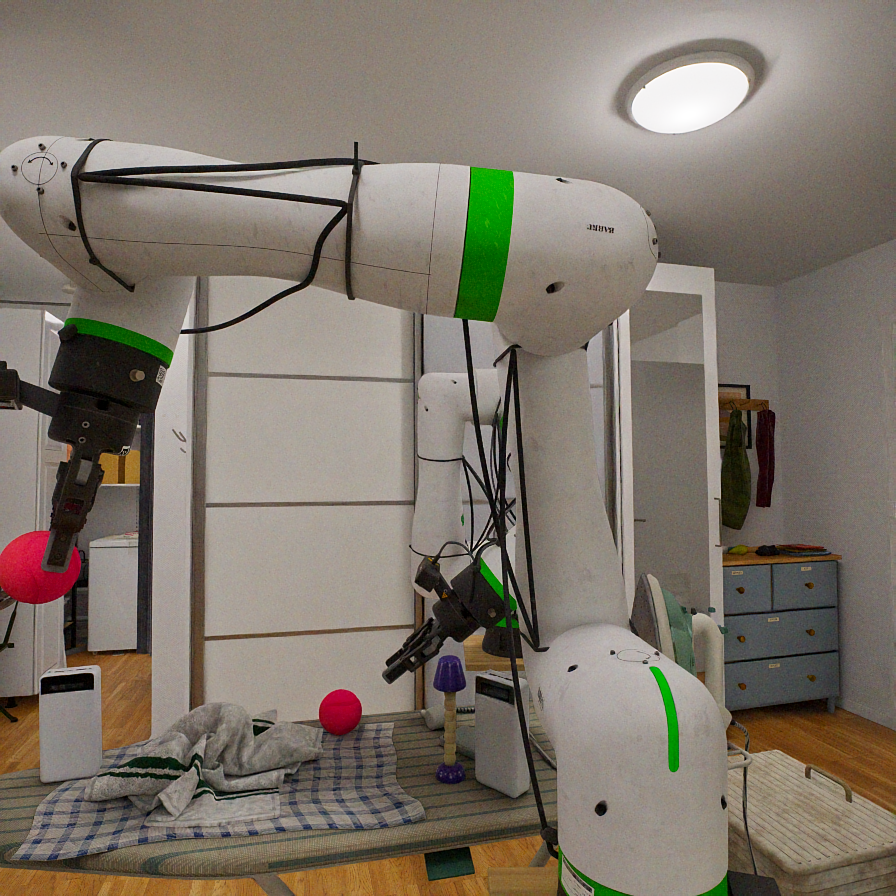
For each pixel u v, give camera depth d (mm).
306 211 454
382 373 2519
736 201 2571
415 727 987
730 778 1372
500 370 676
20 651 3269
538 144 2132
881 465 3030
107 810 729
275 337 2422
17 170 440
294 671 2376
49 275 3453
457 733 937
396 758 874
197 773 747
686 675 463
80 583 4578
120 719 3138
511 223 446
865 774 2493
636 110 1852
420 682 2453
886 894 1094
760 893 461
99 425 563
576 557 625
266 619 2361
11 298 3881
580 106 1908
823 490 3378
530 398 645
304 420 2434
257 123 1991
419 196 446
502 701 780
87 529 4954
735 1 1467
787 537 3630
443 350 2545
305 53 1658
